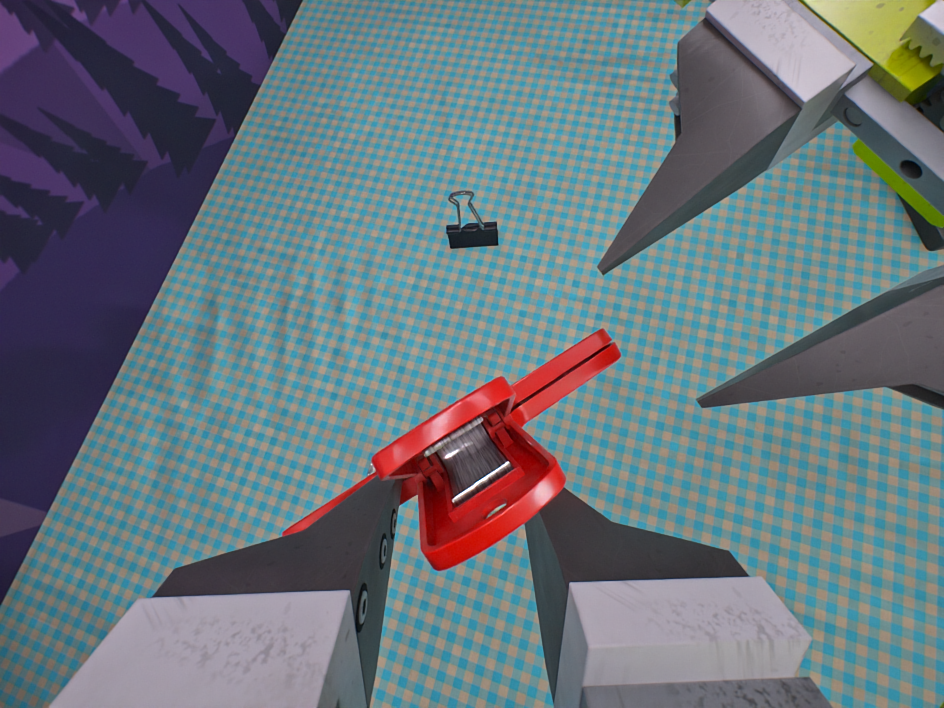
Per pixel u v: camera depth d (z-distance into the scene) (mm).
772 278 357
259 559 79
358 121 455
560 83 437
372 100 460
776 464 319
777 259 361
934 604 285
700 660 63
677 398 340
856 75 95
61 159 321
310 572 75
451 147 431
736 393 109
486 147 426
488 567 323
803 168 380
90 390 385
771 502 313
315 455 362
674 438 332
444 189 419
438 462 121
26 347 330
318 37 495
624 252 123
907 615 286
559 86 436
